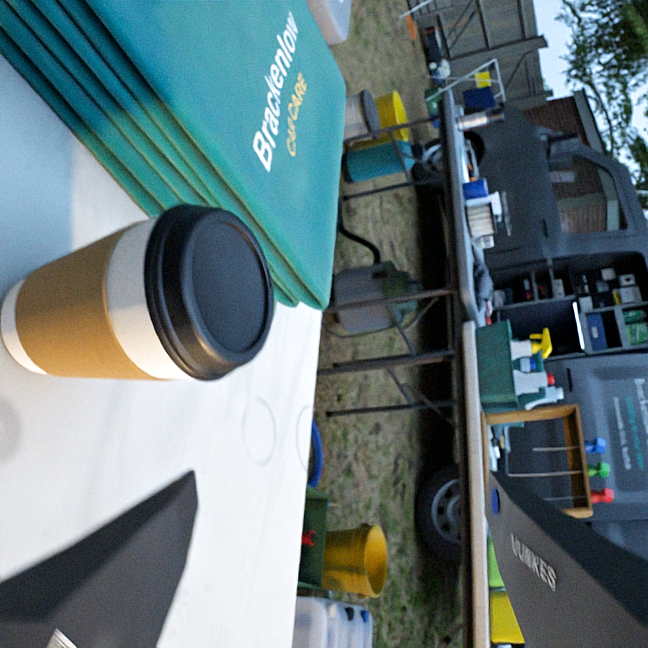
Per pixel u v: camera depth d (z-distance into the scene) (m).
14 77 0.237
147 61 0.237
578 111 8.885
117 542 0.086
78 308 0.186
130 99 0.255
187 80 0.270
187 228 0.178
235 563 0.351
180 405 0.326
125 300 0.177
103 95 0.256
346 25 0.845
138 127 0.277
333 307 2.175
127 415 0.282
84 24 0.220
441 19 8.086
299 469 0.463
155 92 0.248
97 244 0.195
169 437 0.312
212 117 0.284
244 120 0.329
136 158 0.287
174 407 0.320
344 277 2.544
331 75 0.504
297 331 0.502
